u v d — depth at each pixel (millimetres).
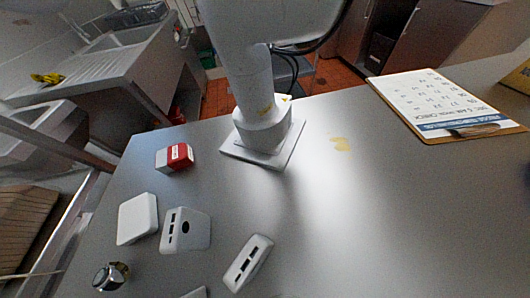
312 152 348
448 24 1017
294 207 280
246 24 156
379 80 470
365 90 458
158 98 1006
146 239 277
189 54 1858
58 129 681
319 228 255
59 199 420
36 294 712
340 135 367
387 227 244
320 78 2146
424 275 207
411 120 361
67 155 390
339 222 257
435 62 1137
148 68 980
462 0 922
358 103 428
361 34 1751
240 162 355
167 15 1582
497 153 295
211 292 222
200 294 204
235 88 236
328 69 2265
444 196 261
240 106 270
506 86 399
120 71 790
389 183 285
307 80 2154
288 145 346
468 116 348
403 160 310
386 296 199
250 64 200
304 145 362
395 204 263
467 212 244
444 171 287
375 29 1696
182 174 354
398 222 247
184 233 201
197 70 2010
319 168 321
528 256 206
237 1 141
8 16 840
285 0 130
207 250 255
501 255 209
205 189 324
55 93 766
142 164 387
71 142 746
